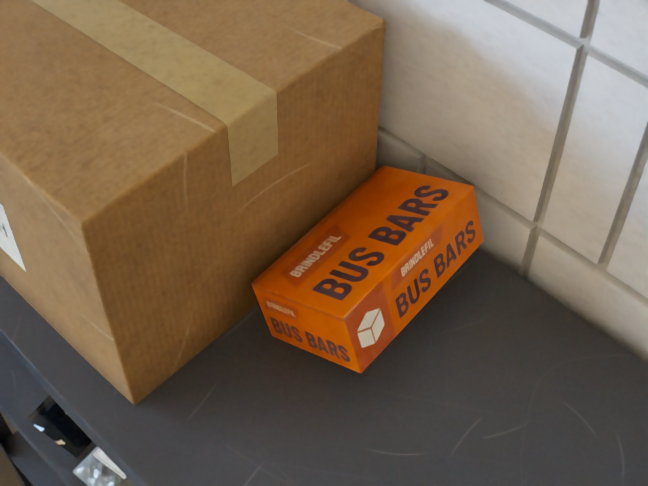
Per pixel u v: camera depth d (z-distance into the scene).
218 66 0.636
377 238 0.715
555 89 0.654
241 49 0.651
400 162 0.850
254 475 0.658
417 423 0.689
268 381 0.715
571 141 0.672
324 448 0.674
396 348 0.737
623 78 0.599
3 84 0.628
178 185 0.589
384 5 0.740
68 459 1.063
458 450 0.672
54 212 0.556
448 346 0.738
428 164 0.821
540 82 0.661
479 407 0.698
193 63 0.639
